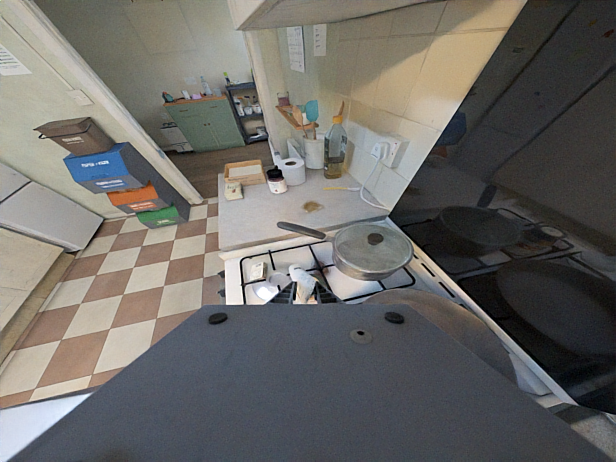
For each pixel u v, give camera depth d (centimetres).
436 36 32.1
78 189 170.6
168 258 161.4
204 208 208.8
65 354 113.7
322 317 6.3
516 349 33.0
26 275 131.6
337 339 5.1
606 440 26.1
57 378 105.3
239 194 71.4
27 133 127.5
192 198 207.6
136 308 131.3
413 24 35.0
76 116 125.3
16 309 121.5
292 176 73.5
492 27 25.4
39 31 92.8
